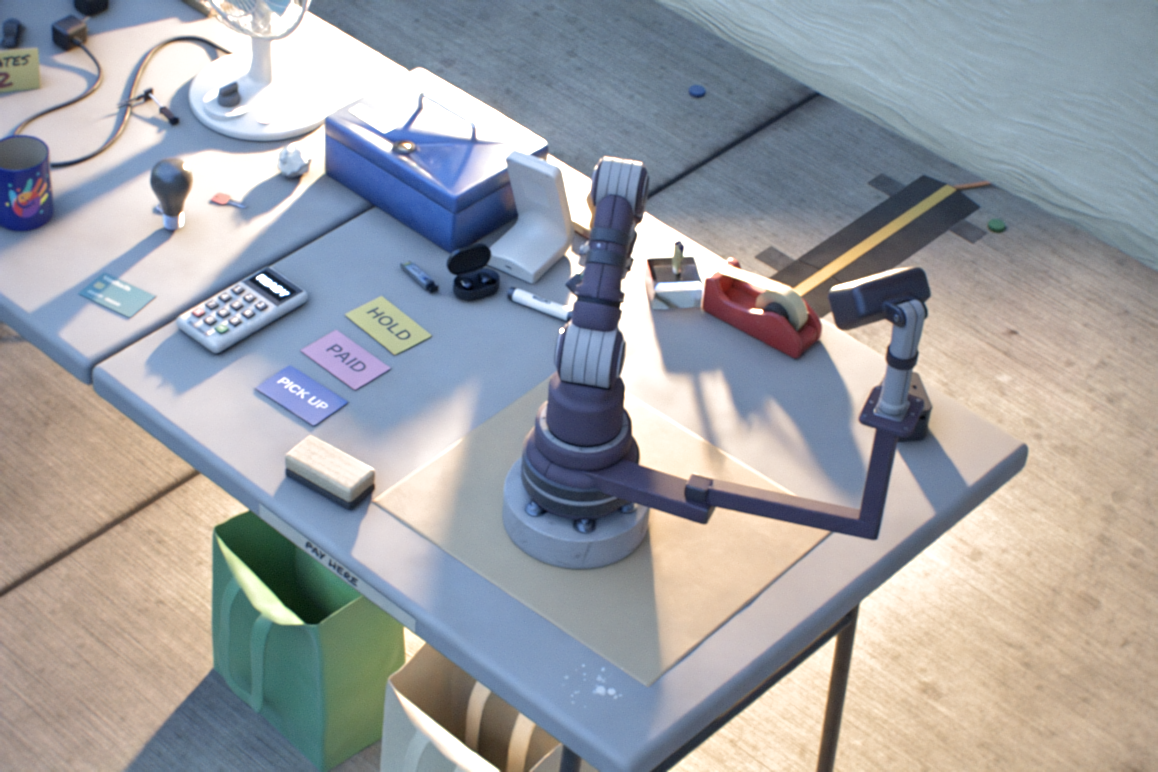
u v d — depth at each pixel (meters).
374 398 3.150
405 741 3.470
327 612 3.756
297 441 3.084
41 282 3.280
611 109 4.931
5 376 4.248
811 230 4.682
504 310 3.292
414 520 2.994
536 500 2.929
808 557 2.987
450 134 3.412
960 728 3.788
